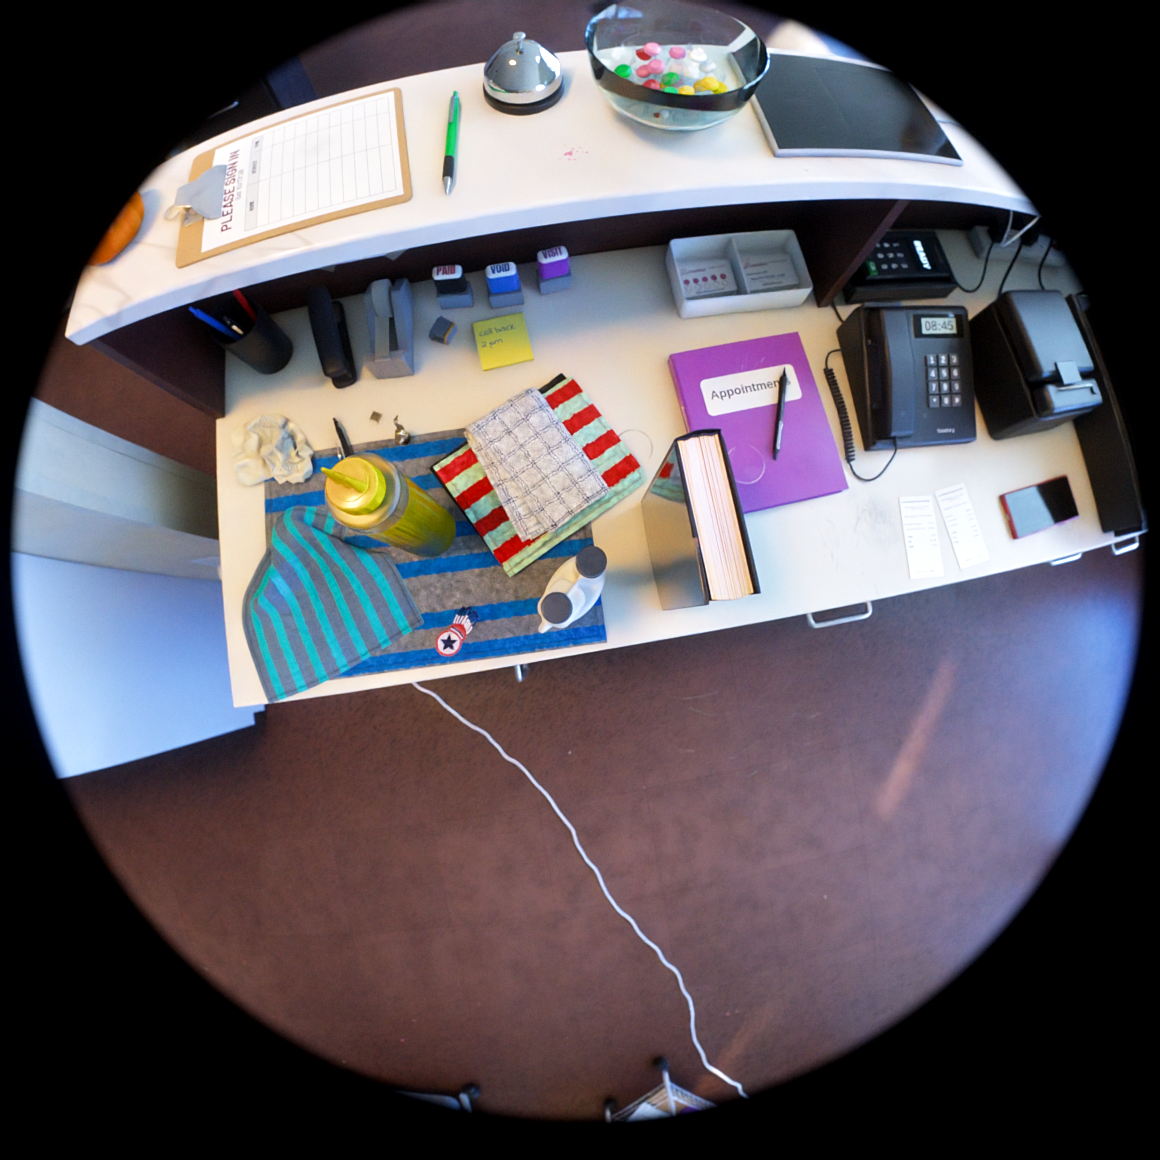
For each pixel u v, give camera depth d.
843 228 0.620
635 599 0.669
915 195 0.460
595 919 1.302
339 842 1.327
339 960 1.277
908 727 1.375
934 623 1.417
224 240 0.422
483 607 0.662
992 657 1.403
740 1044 1.243
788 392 0.688
